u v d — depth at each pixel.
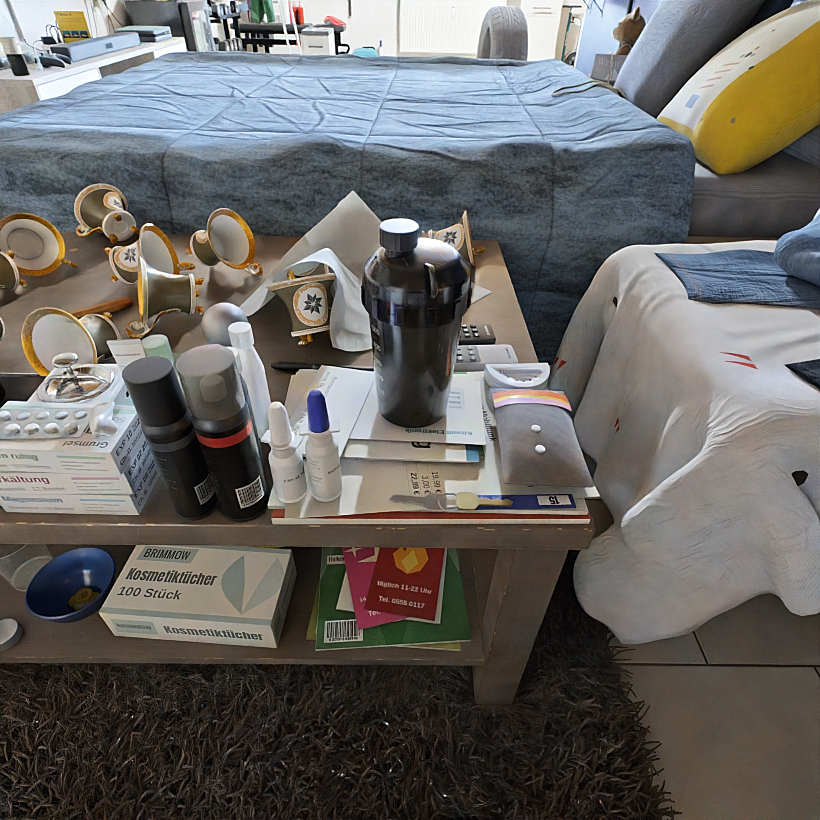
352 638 0.702
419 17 5.931
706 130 1.176
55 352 0.635
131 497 0.471
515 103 1.488
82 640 0.701
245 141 1.101
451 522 0.484
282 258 0.876
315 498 0.486
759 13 1.359
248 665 0.802
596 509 1.078
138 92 1.500
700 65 1.357
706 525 0.623
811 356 0.637
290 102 1.425
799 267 0.760
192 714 0.755
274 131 1.177
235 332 0.489
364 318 0.751
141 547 0.743
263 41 5.319
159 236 0.833
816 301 0.738
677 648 0.856
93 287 0.831
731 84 1.146
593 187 1.068
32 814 0.656
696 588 0.673
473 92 1.614
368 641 0.699
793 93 1.068
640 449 0.810
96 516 0.484
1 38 1.977
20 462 0.442
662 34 1.445
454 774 0.709
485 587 0.774
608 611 0.777
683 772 0.722
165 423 0.407
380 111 1.369
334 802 0.684
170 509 0.492
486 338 0.701
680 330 0.706
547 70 1.850
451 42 6.085
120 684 0.779
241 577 0.709
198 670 0.795
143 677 0.791
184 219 1.092
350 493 0.492
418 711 0.756
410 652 0.697
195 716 0.750
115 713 0.748
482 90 1.645
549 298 1.167
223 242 0.881
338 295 0.668
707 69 1.256
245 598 0.686
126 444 0.455
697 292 0.751
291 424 0.548
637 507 0.695
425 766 0.717
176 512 0.490
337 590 0.756
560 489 0.501
